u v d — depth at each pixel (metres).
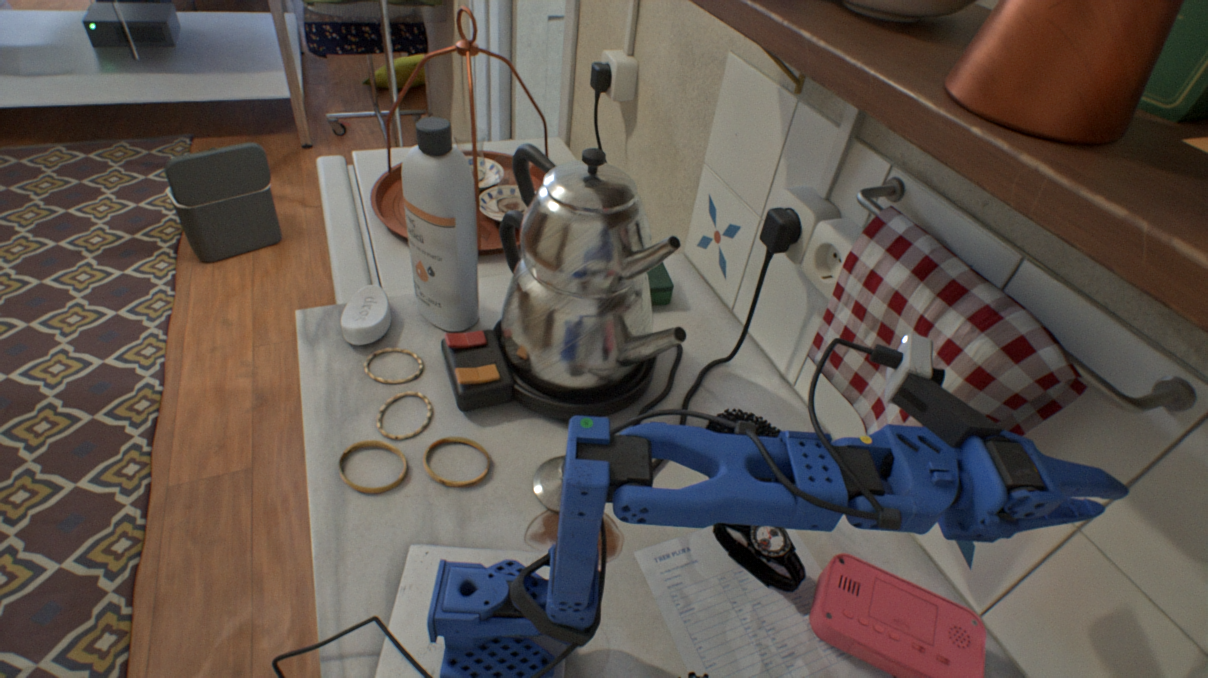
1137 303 0.427
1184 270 0.222
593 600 0.444
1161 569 0.438
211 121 3.013
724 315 0.891
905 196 0.582
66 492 1.527
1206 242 0.224
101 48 2.931
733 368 0.811
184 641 1.316
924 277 0.501
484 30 2.058
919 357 0.400
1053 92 0.272
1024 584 0.539
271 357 1.933
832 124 0.652
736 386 0.787
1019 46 0.275
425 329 0.800
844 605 0.544
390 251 0.982
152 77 2.763
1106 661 0.485
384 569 0.562
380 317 0.769
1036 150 0.272
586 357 0.664
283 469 1.647
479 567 0.485
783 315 0.784
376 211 1.021
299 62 3.073
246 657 1.307
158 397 1.765
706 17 0.832
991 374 0.461
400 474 0.637
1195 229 0.231
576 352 0.660
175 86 2.723
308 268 2.273
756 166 0.782
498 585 0.474
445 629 0.465
